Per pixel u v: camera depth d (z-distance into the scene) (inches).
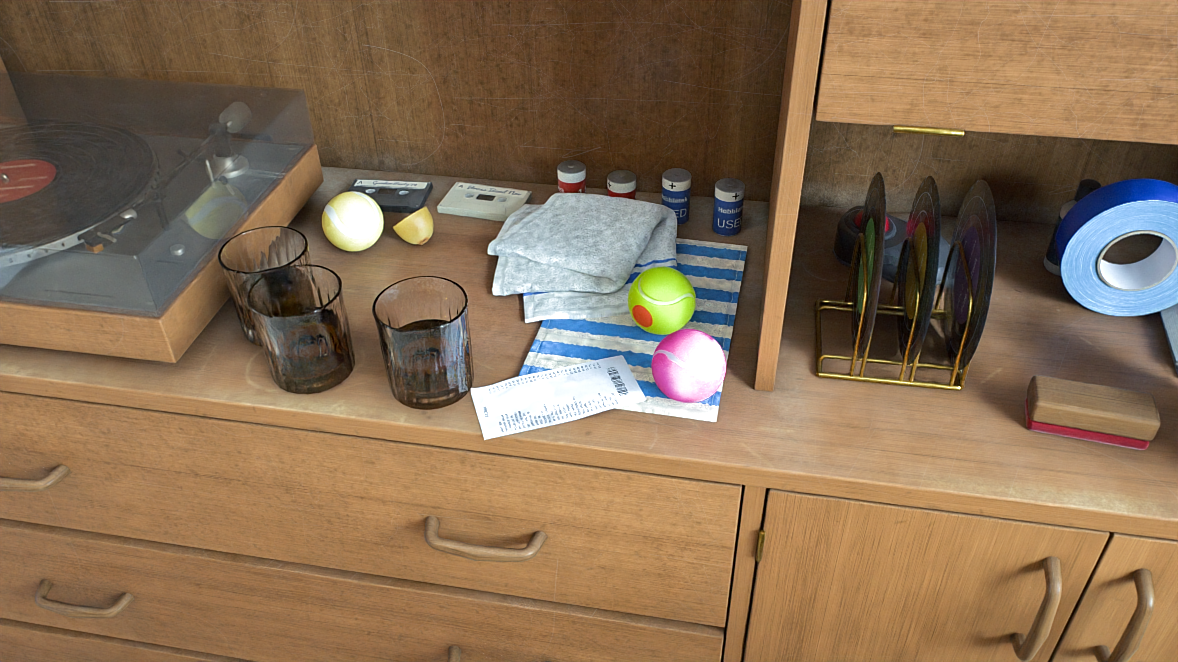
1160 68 25.60
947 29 26.03
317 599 42.03
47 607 44.36
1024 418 33.63
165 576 43.25
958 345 34.75
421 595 40.33
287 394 35.33
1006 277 40.45
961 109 27.29
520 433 33.48
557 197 43.51
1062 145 41.37
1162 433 32.92
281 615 43.40
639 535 35.31
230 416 35.48
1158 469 31.60
